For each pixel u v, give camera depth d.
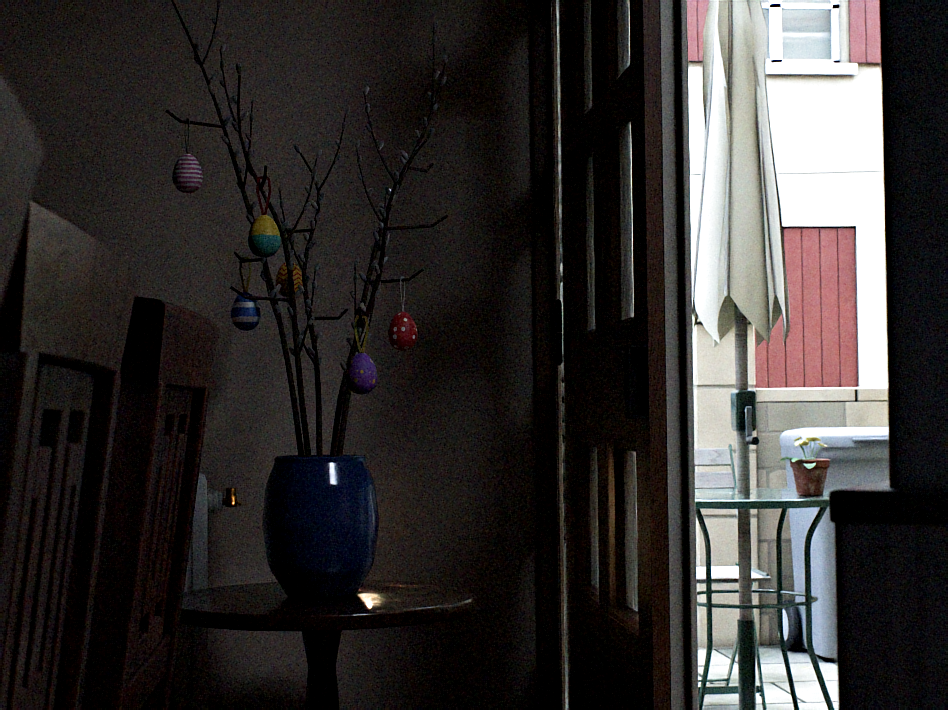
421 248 2.827
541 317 2.828
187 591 2.437
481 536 2.817
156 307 1.302
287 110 2.812
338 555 2.290
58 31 2.779
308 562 2.285
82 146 2.775
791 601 6.502
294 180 2.809
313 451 2.794
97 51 2.784
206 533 2.638
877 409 6.756
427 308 2.824
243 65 2.808
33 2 2.778
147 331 1.311
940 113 0.804
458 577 2.810
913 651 0.780
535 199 2.835
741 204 4.620
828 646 6.172
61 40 2.779
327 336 2.804
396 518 2.804
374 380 2.255
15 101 0.449
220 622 2.167
